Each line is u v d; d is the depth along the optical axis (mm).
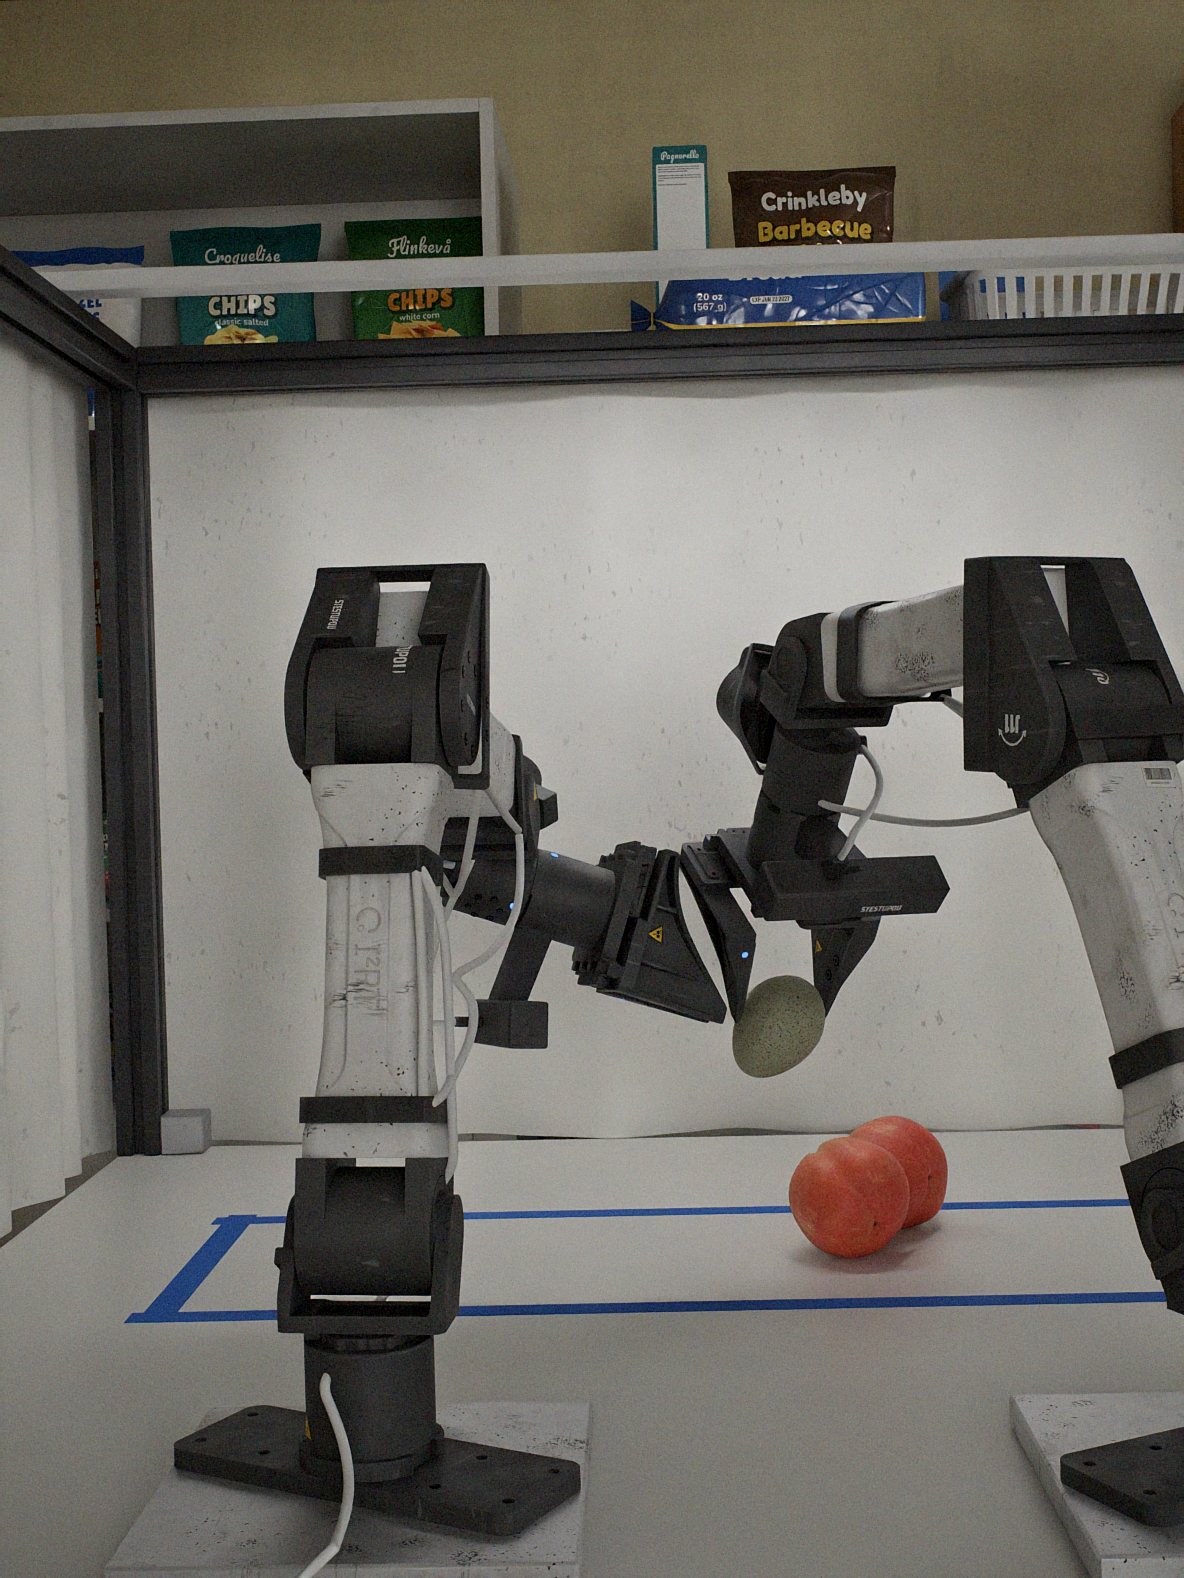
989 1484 953
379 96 2833
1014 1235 1425
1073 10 2784
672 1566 868
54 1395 1122
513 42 2822
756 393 1819
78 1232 1506
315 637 1005
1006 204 2794
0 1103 1502
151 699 1803
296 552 1823
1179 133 2734
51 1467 1009
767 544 1820
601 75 2817
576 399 1813
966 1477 963
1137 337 1753
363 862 960
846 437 1814
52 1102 1623
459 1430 1000
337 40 2834
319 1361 916
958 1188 1577
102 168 2629
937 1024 1818
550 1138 2853
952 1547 880
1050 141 2790
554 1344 1194
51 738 1691
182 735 1842
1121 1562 827
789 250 1534
